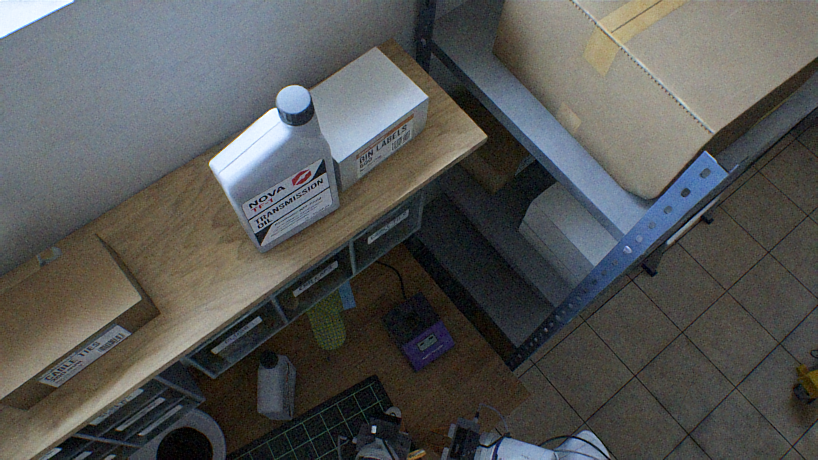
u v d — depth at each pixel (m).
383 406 1.642
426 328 1.663
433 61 1.220
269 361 1.420
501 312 1.687
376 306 1.751
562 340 2.633
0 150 0.702
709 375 2.599
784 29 0.791
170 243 0.890
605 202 0.932
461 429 1.325
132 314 0.796
